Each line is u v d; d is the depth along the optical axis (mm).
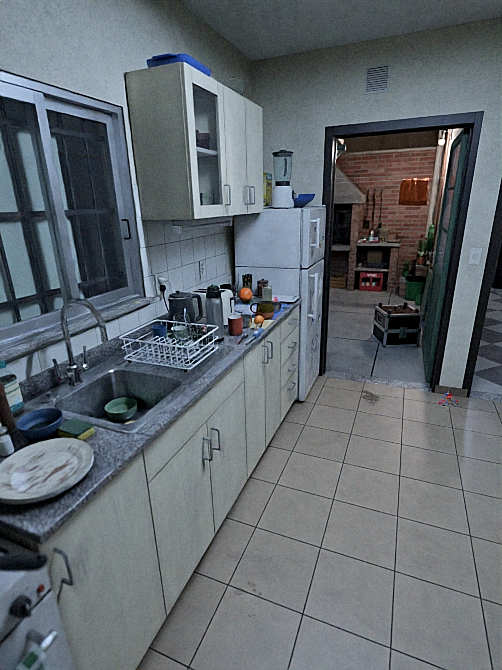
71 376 1483
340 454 2466
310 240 2647
